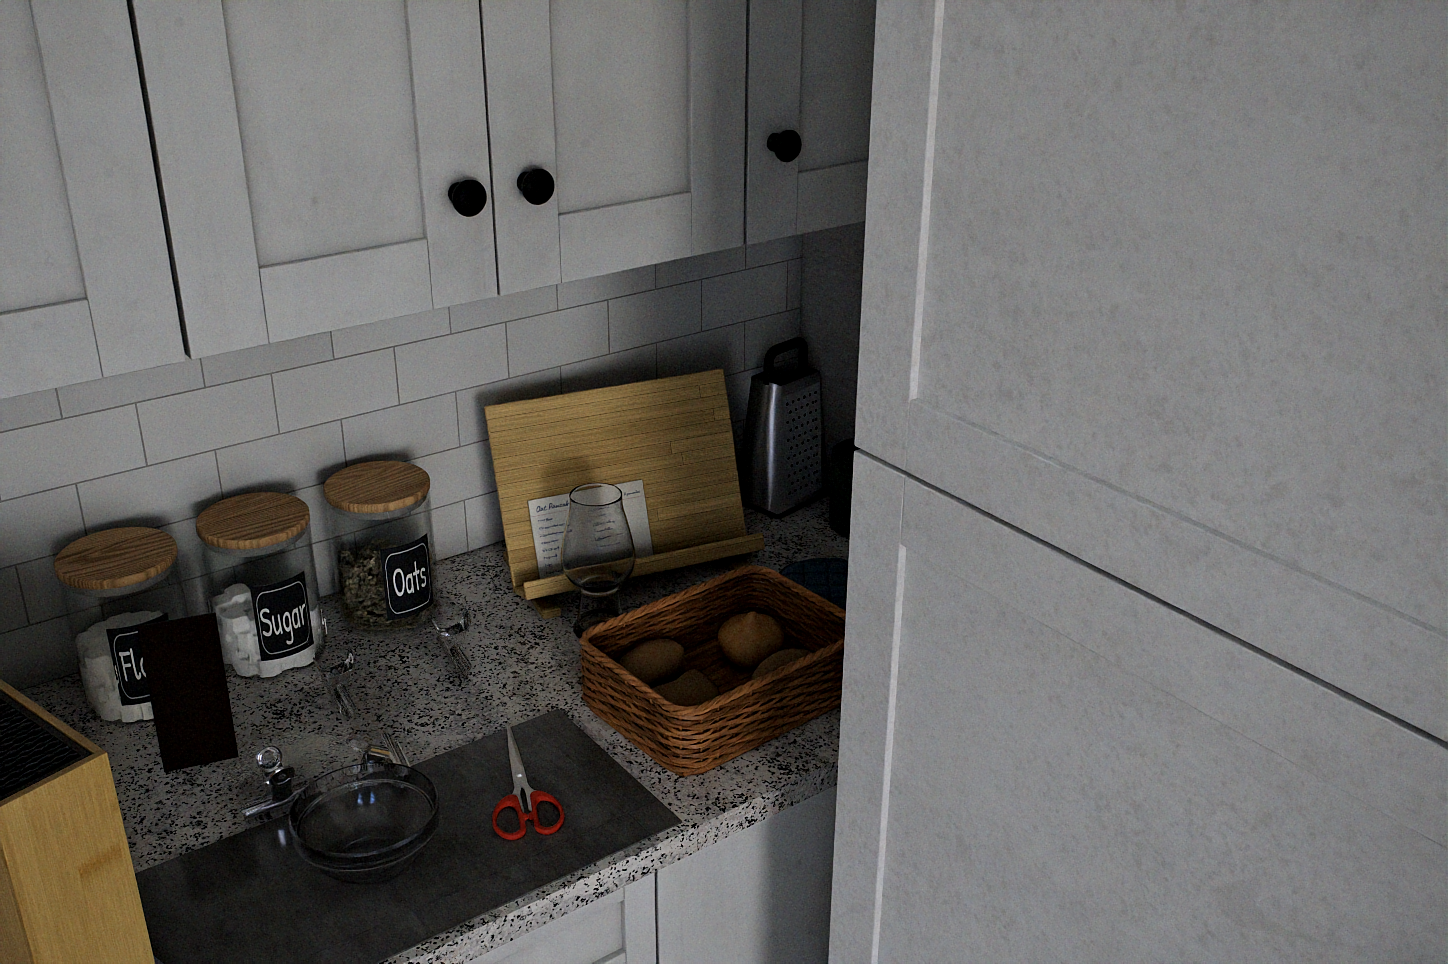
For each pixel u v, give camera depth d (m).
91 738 1.522
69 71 1.114
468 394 1.813
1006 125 0.914
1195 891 0.949
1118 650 0.941
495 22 1.309
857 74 1.596
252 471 1.674
